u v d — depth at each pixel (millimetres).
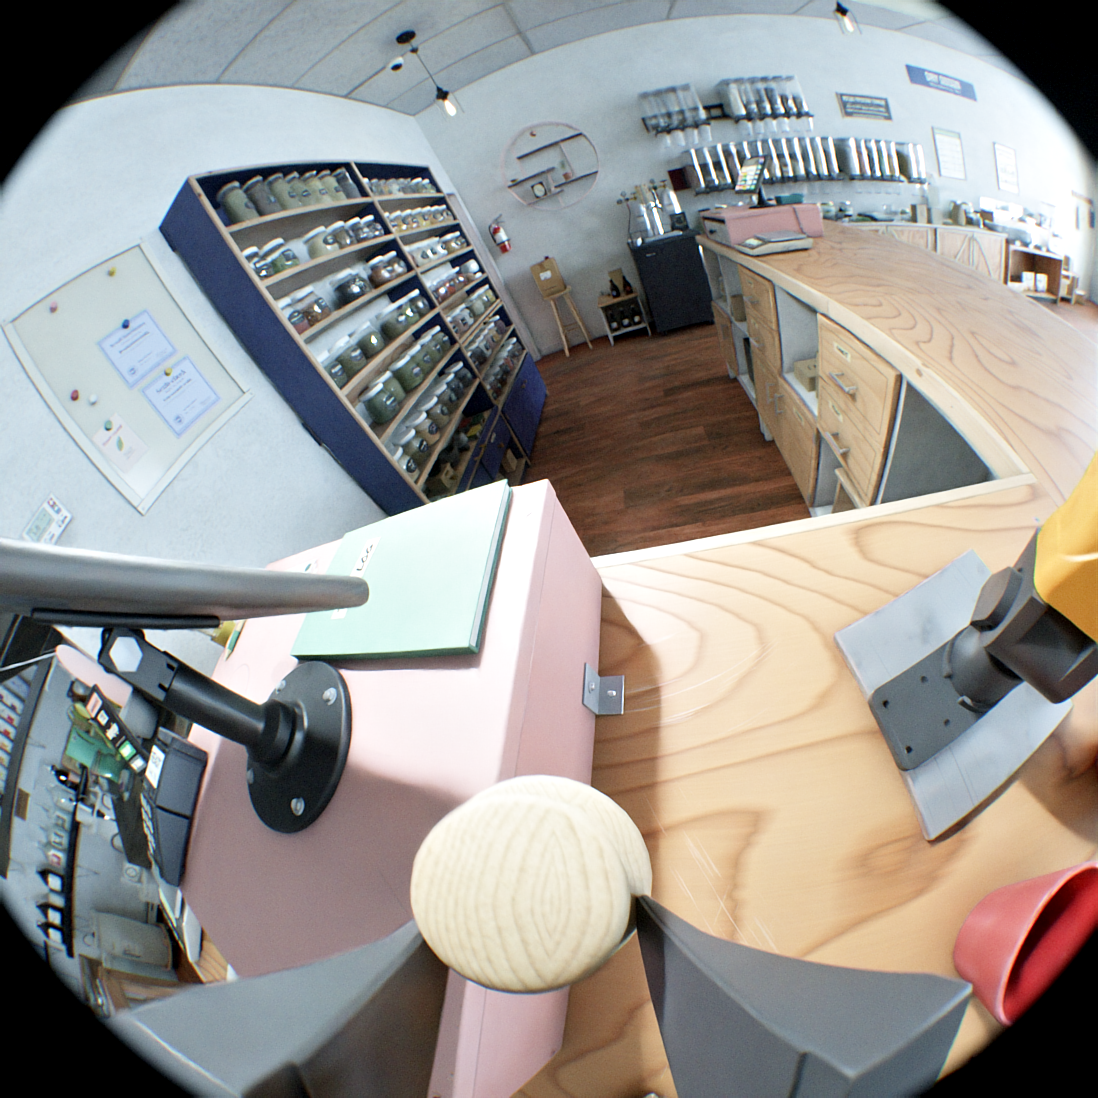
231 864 158
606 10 823
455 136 2057
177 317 633
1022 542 191
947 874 97
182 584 81
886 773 174
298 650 274
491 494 296
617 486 2001
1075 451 170
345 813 170
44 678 831
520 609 223
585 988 151
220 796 210
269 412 1010
